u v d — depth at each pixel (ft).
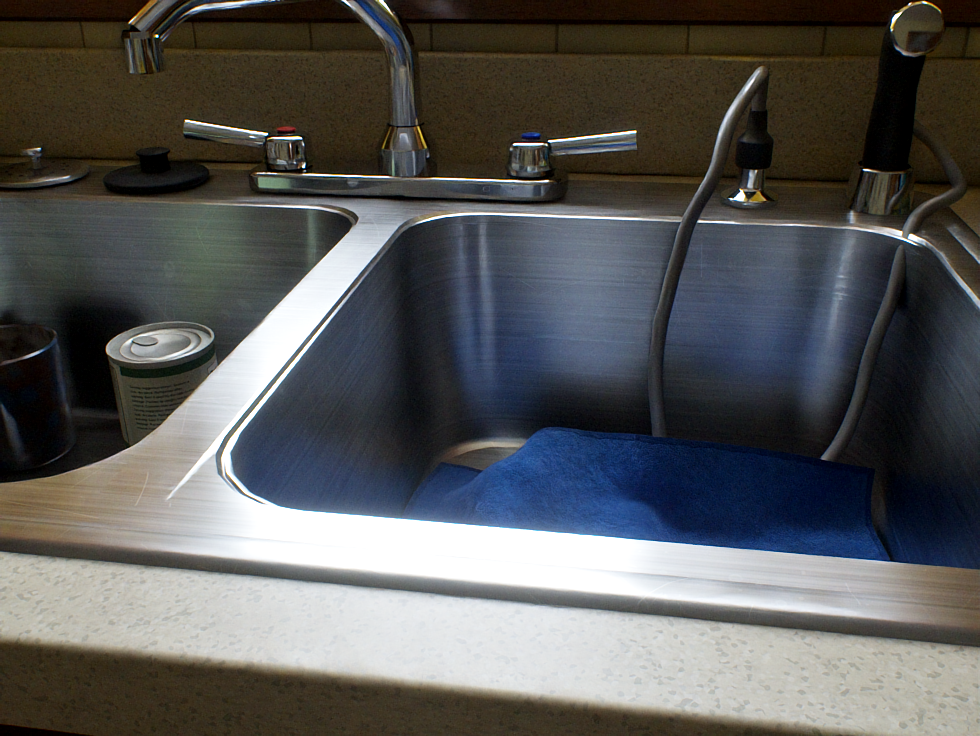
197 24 2.775
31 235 2.600
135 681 0.968
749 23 2.524
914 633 0.966
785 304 2.333
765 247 2.293
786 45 2.543
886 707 0.884
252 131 2.534
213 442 1.328
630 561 1.074
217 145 2.870
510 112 2.689
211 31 2.776
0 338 2.553
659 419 2.186
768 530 2.170
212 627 0.993
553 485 2.182
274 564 1.071
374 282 2.030
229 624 0.997
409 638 0.974
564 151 2.412
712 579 1.043
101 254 2.586
